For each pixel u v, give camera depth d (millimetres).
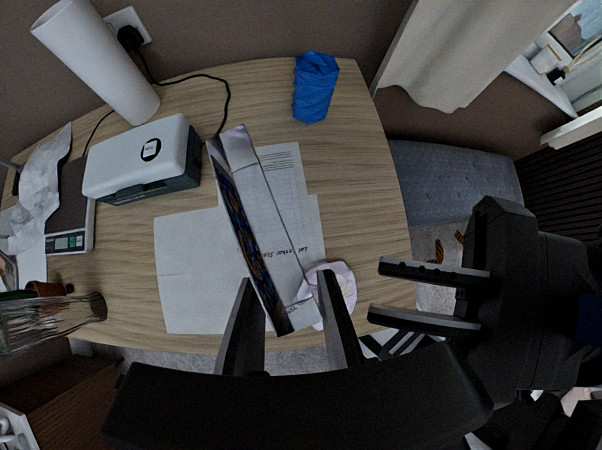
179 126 224
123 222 287
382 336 417
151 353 891
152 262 286
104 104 323
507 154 961
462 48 229
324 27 299
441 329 74
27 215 235
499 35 175
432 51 292
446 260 1137
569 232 678
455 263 1142
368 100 364
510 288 56
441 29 233
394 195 339
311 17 271
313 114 316
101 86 178
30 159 222
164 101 324
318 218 321
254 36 303
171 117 220
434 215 681
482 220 95
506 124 615
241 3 217
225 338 61
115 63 168
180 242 296
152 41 232
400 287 320
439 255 1122
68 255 260
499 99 462
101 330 252
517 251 59
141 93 254
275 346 290
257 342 74
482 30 173
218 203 309
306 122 339
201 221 303
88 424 382
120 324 261
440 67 302
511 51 185
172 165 217
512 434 116
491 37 186
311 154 334
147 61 273
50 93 198
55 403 295
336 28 302
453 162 730
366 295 313
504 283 58
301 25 291
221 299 292
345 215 326
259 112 337
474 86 315
